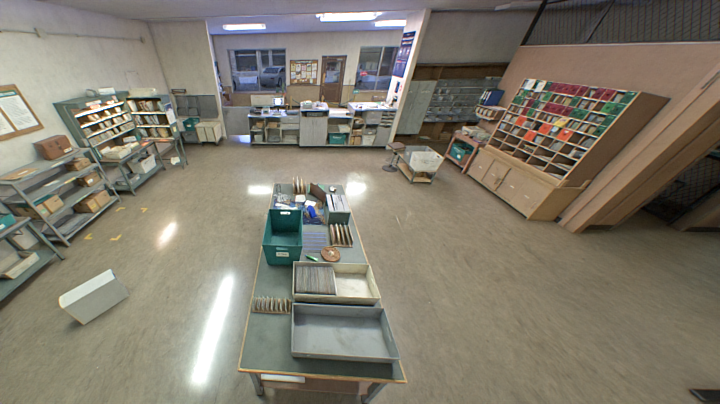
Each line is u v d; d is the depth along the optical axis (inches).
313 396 67.81
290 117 227.81
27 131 115.44
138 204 157.20
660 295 92.56
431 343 79.49
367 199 157.41
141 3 130.39
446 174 186.33
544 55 141.26
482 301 92.32
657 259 108.16
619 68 107.76
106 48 162.69
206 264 111.38
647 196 111.97
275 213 81.60
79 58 142.73
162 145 233.37
